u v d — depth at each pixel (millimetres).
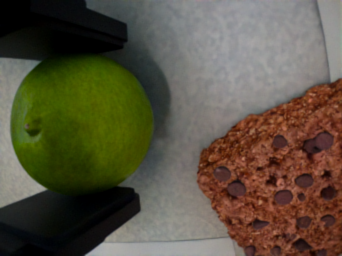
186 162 104
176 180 108
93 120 62
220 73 89
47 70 64
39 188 130
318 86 79
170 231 120
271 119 83
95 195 81
